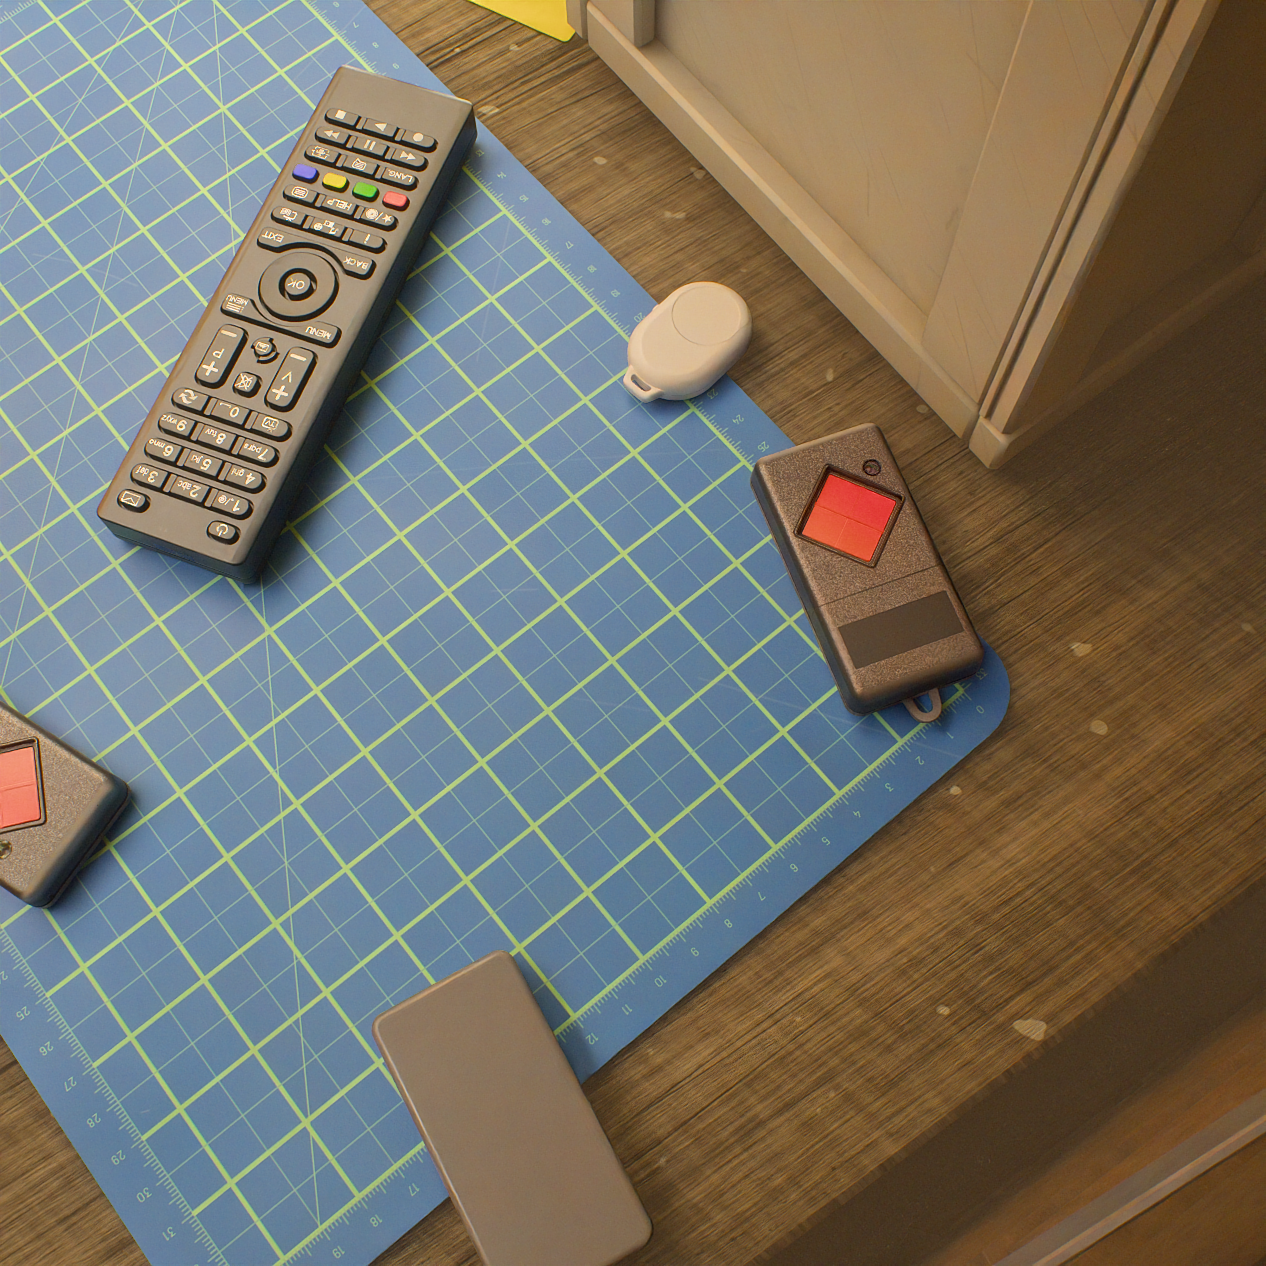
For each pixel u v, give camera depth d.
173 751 0.444
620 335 0.492
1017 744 0.444
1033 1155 0.481
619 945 0.422
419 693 0.450
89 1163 0.404
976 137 0.381
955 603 0.440
